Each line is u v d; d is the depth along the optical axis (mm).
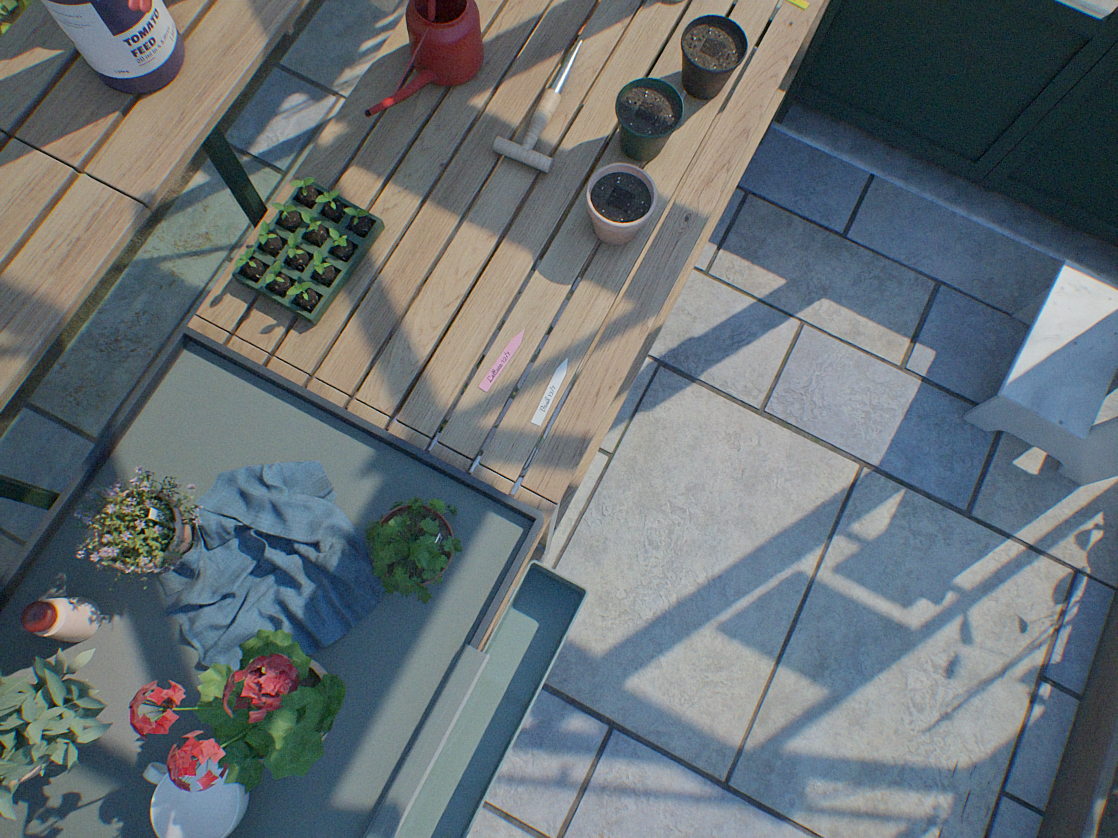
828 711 1953
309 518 1201
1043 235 2308
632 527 2054
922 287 2259
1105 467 1990
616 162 1417
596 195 1303
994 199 2333
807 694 1962
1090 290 1995
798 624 2005
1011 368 1940
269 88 2351
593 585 2012
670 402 2146
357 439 1260
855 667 1982
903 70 2135
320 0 2446
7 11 1703
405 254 1357
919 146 2319
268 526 1191
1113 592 2054
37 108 807
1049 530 2090
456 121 1428
